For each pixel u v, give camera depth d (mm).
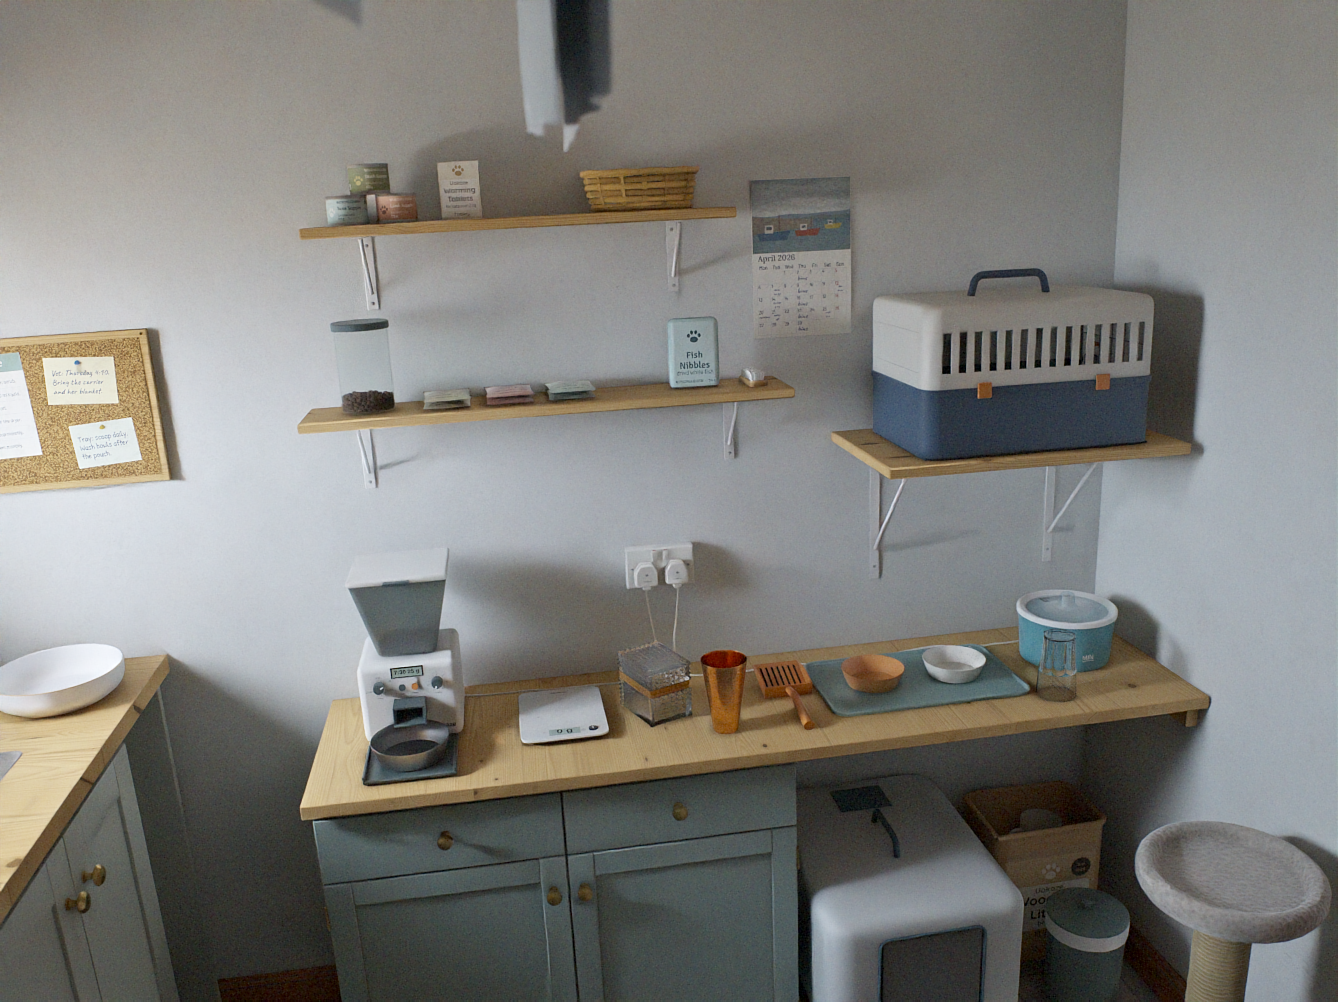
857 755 2569
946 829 2342
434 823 1979
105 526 2157
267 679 2292
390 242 2107
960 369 2325
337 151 2049
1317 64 1720
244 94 1997
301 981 2471
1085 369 2041
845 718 2135
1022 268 2325
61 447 2088
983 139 2240
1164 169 2149
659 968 2146
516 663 2372
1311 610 1849
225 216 2046
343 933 2007
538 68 860
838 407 2339
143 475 2128
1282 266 1847
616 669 2413
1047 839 2441
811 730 2093
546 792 1999
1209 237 2032
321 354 2140
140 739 2240
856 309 2290
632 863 2066
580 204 2146
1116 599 2468
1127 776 2480
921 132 2216
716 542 2374
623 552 2346
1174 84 2091
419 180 2086
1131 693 2177
